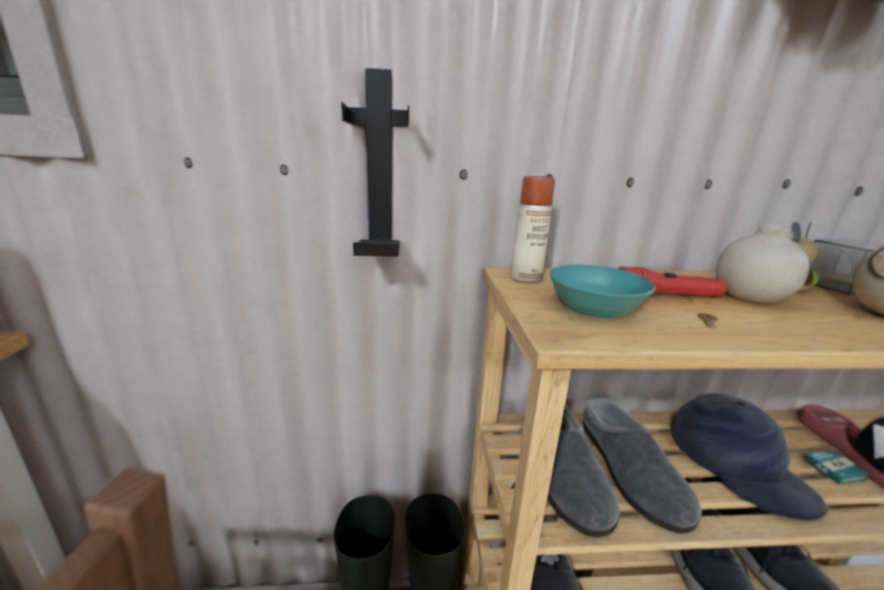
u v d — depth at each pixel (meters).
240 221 0.683
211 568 0.960
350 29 0.581
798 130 0.687
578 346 0.432
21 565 0.760
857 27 0.634
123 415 0.803
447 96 0.622
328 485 0.891
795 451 0.962
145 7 0.560
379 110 0.617
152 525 0.252
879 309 0.544
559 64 0.630
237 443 0.851
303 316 0.753
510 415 0.823
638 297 0.475
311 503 0.926
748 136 0.677
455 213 0.703
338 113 0.626
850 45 0.643
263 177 0.647
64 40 0.572
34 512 0.754
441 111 0.629
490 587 0.717
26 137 0.596
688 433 0.727
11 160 0.611
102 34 0.571
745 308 0.566
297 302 0.745
